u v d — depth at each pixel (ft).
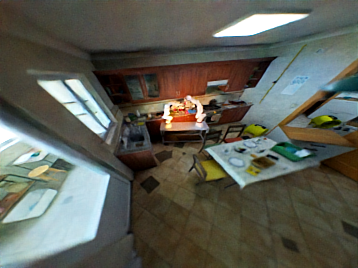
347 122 9.374
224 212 4.596
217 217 4.462
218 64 6.683
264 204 4.741
